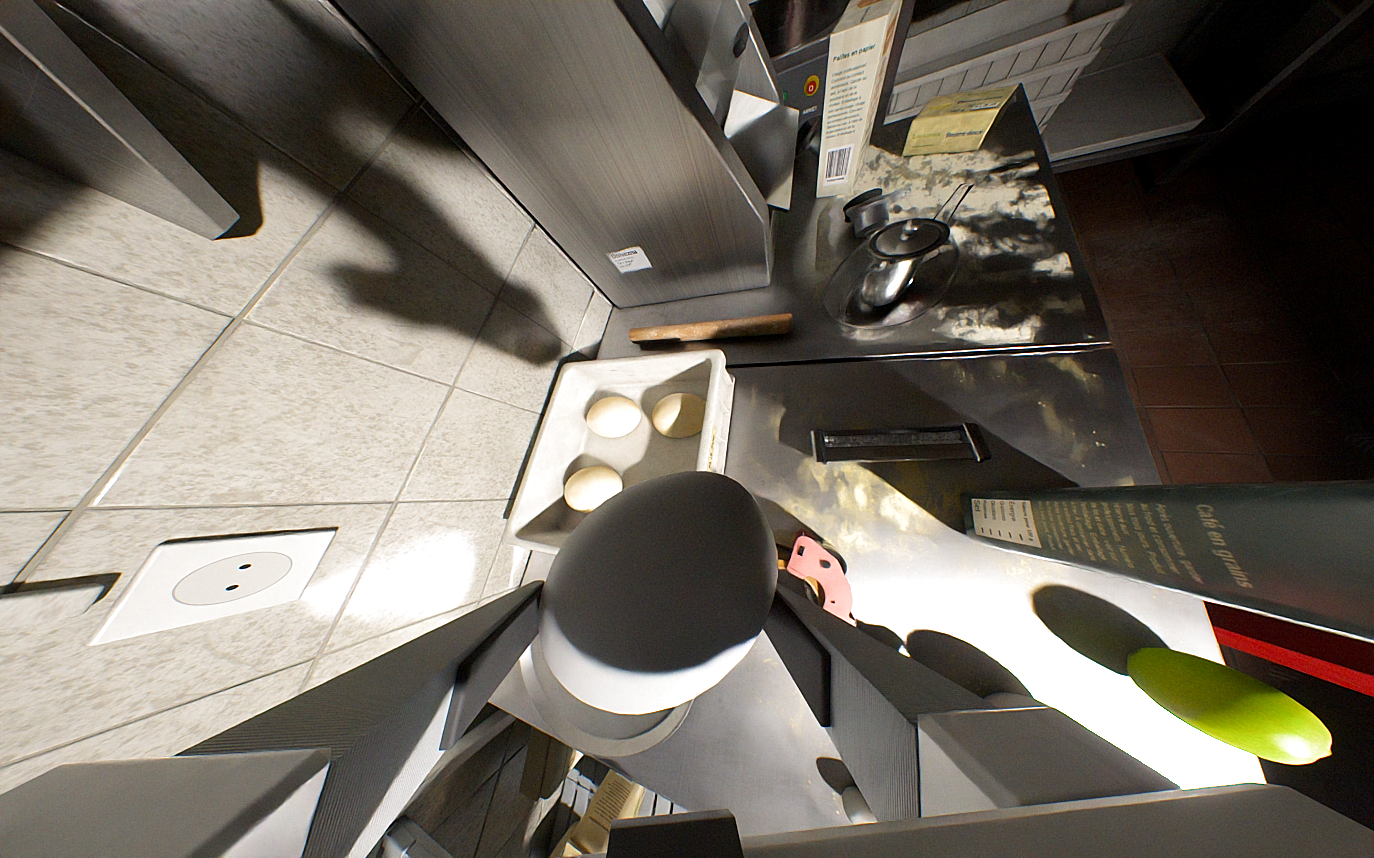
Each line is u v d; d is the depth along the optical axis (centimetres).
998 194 43.1
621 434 47.4
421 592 34.1
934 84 95.7
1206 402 86.7
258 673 23.7
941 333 38.6
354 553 28.6
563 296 51.6
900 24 78.2
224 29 20.6
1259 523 11.1
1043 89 94.4
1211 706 19.0
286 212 23.6
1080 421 30.6
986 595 28.2
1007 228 40.8
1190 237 102.8
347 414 27.6
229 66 20.9
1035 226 39.6
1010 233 40.4
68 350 16.8
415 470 32.8
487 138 32.2
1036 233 39.2
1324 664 32.3
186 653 20.8
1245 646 40.0
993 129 46.6
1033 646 26.1
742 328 45.9
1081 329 33.5
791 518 36.5
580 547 6.1
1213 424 84.5
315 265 25.2
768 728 30.0
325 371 26.1
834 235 50.6
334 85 25.5
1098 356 32.1
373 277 28.6
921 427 32.3
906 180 49.7
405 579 32.6
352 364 27.7
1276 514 10.7
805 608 6.8
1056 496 19.9
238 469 22.3
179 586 20.0
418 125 31.1
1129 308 101.2
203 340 20.6
